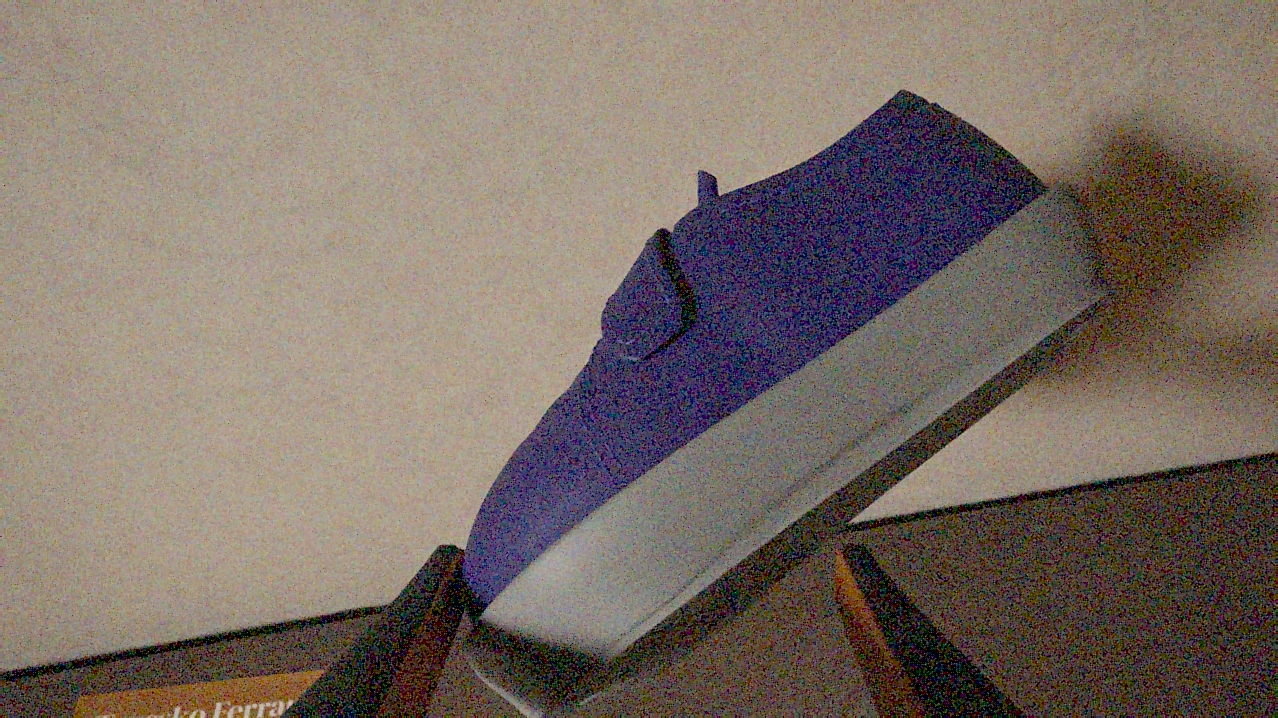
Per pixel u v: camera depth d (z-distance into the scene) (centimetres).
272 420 33.4
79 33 22.6
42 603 38.7
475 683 39.3
